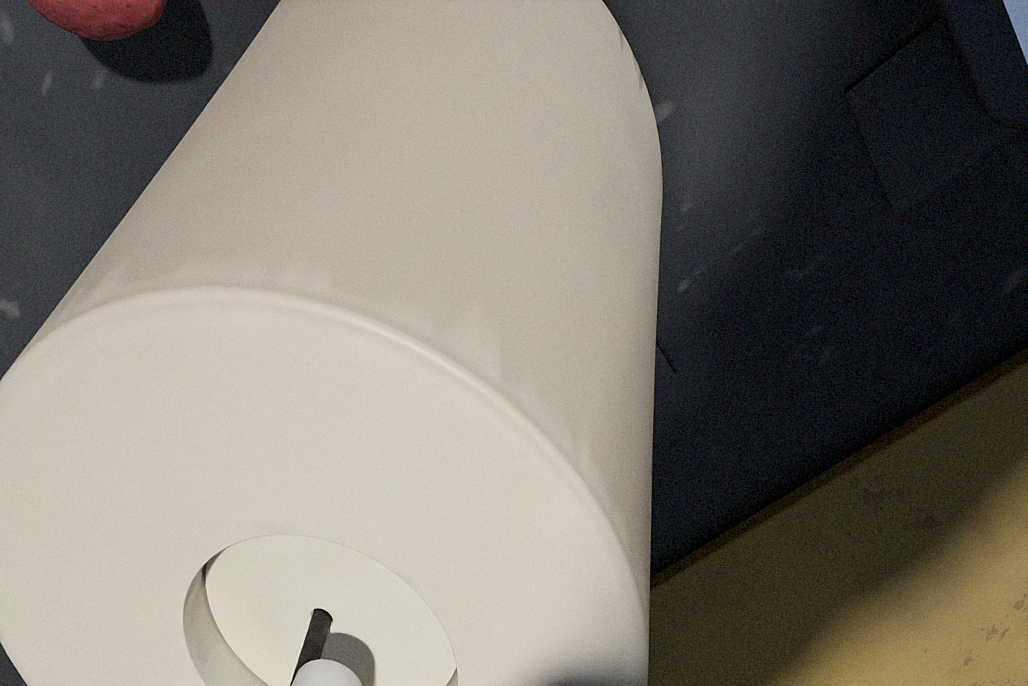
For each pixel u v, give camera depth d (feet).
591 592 0.314
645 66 0.526
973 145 0.542
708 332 0.623
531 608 0.319
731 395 0.652
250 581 0.345
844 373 0.639
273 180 0.292
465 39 0.384
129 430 0.280
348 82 0.340
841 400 0.652
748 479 0.694
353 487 0.290
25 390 0.273
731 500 0.707
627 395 0.353
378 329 0.258
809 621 0.750
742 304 0.611
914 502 0.676
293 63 0.357
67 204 0.584
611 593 0.314
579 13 0.467
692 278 0.601
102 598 0.322
